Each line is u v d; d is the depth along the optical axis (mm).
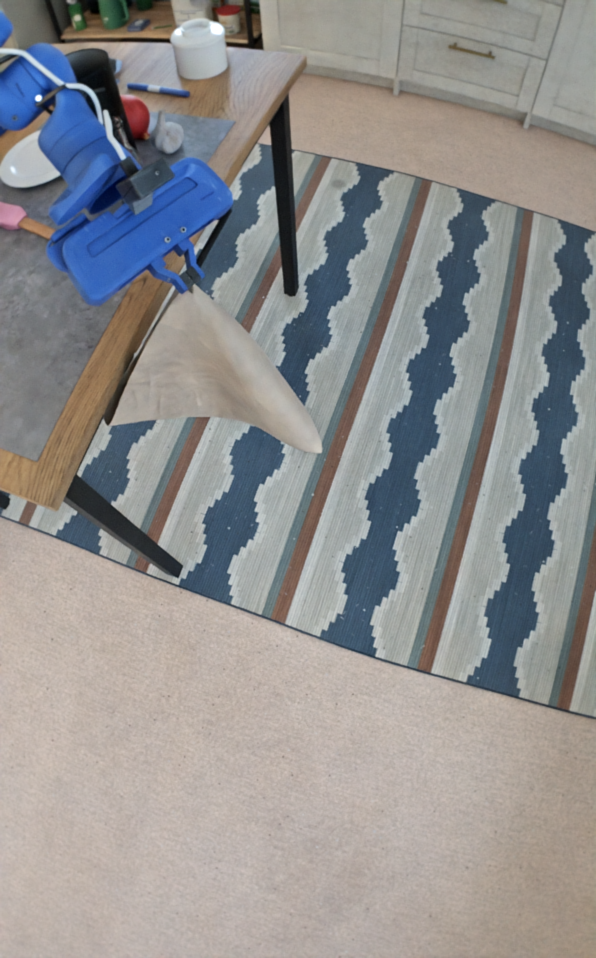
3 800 1179
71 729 1241
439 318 1573
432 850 1129
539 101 1724
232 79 896
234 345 656
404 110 1910
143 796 1188
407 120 1888
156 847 1147
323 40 1790
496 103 1806
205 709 1255
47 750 1224
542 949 1020
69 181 524
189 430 1479
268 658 1291
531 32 1482
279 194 1231
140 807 1179
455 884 1097
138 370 701
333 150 1831
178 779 1201
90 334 711
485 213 1710
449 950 1039
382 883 1107
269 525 1390
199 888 1113
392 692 1256
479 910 1071
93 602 1343
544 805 1148
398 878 1110
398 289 1609
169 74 913
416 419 1471
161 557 1176
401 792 1178
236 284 1632
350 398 1496
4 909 1080
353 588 1333
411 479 1417
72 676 1284
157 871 1127
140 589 1351
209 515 1403
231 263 1660
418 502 1397
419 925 1067
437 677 1263
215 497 1418
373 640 1292
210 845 1148
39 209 798
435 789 1177
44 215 793
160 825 1165
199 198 571
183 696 1266
